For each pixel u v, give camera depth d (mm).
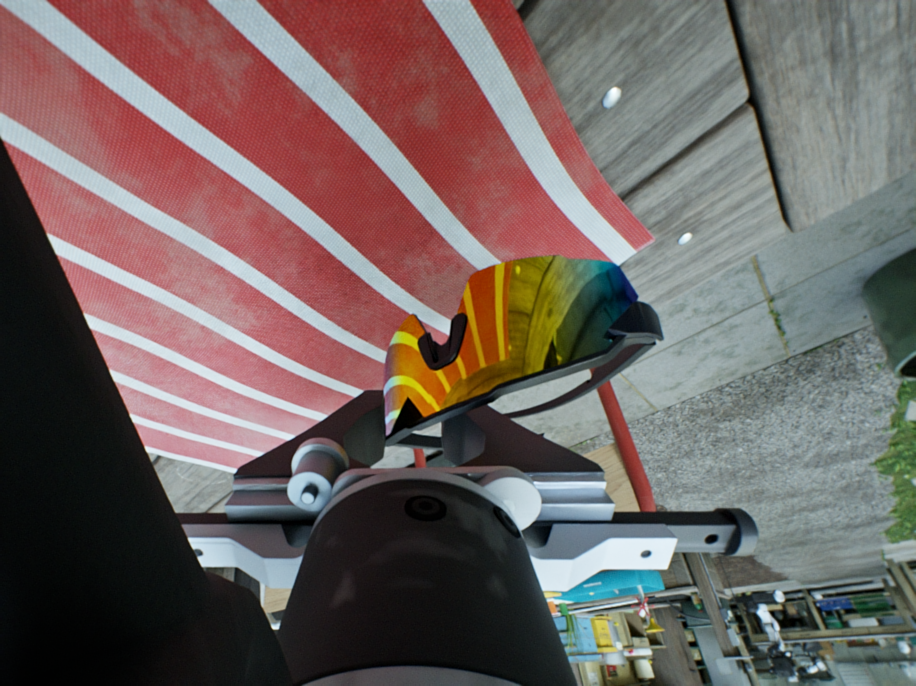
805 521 3567
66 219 206
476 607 61
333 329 281
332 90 166
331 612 63
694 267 253
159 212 205
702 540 112
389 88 166
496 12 147
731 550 111
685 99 176
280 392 342
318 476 105
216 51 154
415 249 231
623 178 203
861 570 6131
